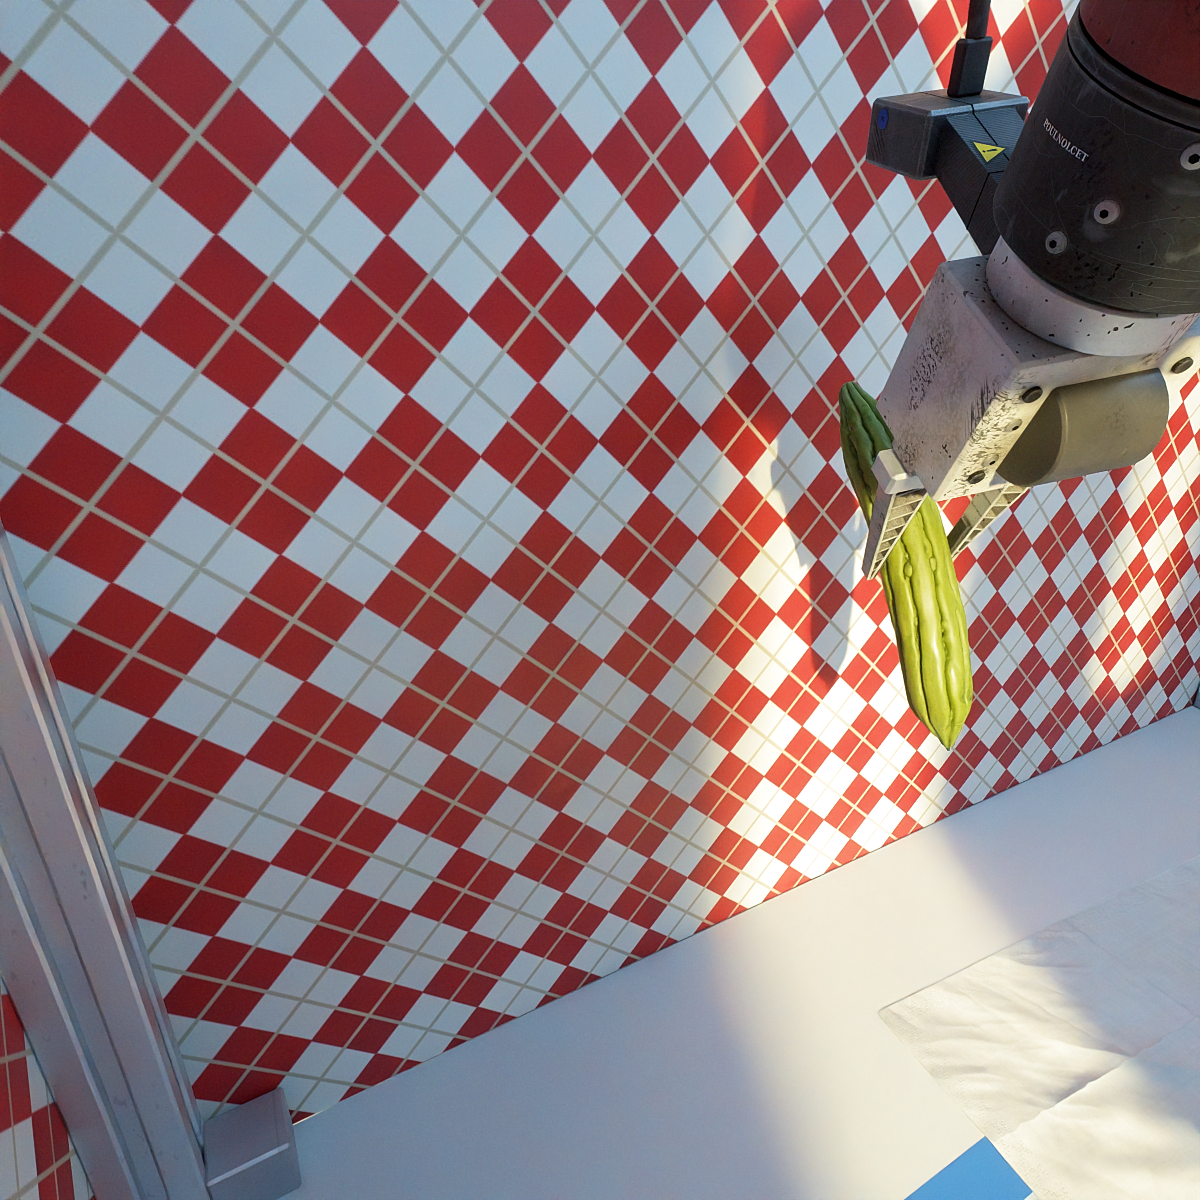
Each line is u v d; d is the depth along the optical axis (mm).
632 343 383
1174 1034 490
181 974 384
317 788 384
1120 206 202
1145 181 195
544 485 387
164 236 281
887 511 338
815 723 553
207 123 276
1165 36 176
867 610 537
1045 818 679
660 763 492
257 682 352
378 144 303
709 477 434
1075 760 755
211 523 320
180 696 338
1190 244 201
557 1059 482
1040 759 728
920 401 292
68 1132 341
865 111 401
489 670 408
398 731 395
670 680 472
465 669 401
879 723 589
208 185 282
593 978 532
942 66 414
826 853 614
